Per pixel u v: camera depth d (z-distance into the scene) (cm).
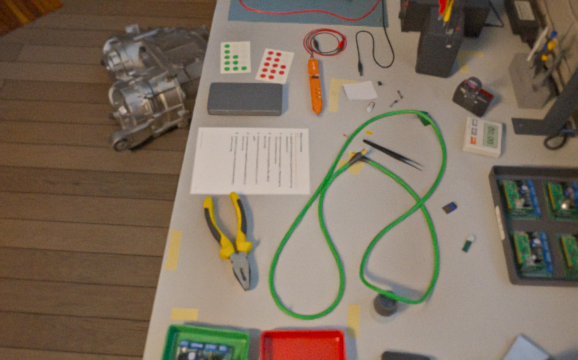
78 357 158.0
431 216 85.6
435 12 97.7
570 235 81.6
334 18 112.6
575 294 78.3
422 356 71.5
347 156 92.2
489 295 78.1
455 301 77.5
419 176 90.1
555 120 92.7
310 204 85.9
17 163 198.1
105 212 186.7
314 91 98.4
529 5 111.8
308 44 107.9
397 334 74.6
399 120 97.0
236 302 77.0
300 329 74.9
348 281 79.1
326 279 79.2
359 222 84.8
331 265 80.5
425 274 79.9
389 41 108.7
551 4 113.7
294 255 81.4
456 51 96.4
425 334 74.7
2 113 212.0
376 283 79.0
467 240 82.6
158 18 246.1
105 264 175.4
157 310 76.1
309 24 111.7
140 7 250.5
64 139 204.9
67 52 232.5
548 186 87.6
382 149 92.1
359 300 77.4
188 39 202.0
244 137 94.2
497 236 83.7
